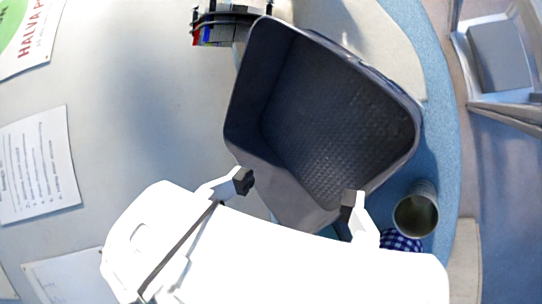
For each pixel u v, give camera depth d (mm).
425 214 142
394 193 188
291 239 80
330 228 260
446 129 129
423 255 56
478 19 285
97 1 235
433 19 531
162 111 368
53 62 184
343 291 54
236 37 252
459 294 246
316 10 209
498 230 371
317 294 55
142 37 334
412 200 166
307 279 62
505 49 198
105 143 282
